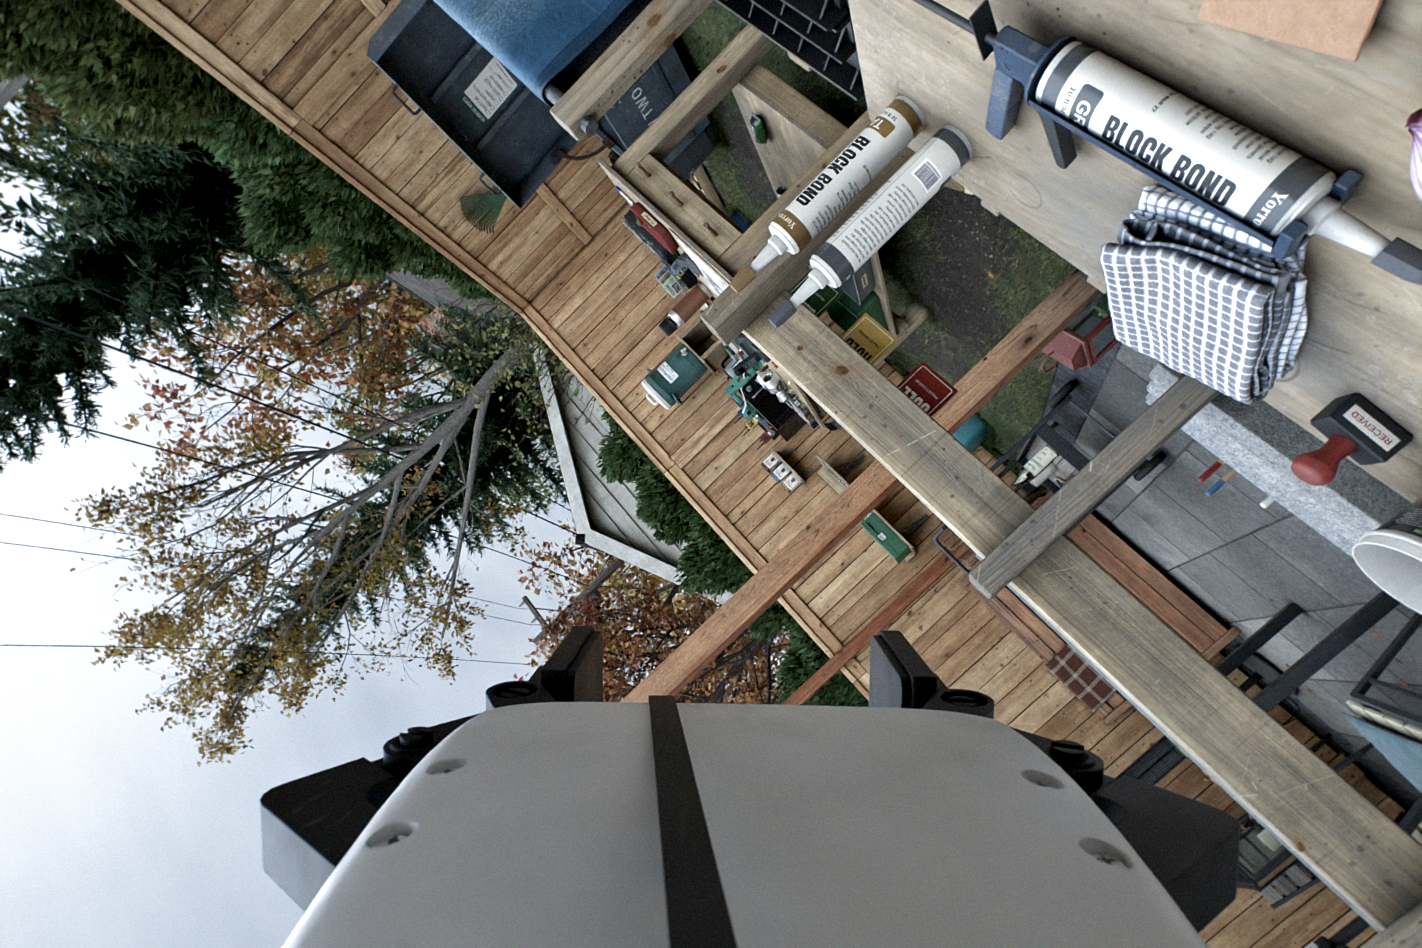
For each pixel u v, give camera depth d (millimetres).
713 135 4665
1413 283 557
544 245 6631
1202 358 702
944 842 85
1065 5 606
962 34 734
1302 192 521
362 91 4738
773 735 116
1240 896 4510
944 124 888
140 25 4460
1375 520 938
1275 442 988
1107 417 3385
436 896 76
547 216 6418
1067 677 4947
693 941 53
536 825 88
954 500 1016
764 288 1114
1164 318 706
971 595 5310
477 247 6176
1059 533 910
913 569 5470
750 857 80
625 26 1380
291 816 124
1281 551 3057
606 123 4588
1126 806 130
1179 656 899
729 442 6115
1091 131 609
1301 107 517
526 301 6957
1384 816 814
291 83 4454
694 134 4335
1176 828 123
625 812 90
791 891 74
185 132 5295
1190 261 634
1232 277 612
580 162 6233
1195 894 114
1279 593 3410
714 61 2927
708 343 6222
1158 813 128
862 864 80
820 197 917
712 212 2790
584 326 6778
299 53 4374
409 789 103
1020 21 659
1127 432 908
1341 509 967
